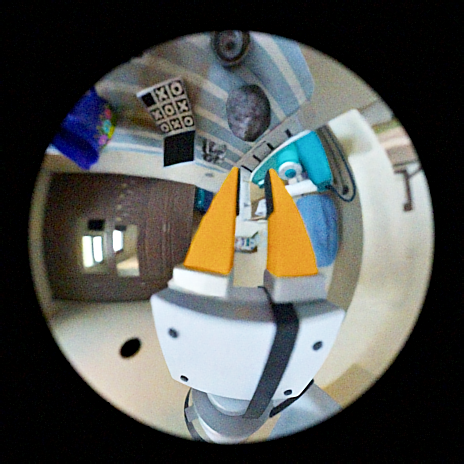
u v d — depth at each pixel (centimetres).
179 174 125.2
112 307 69.7
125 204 88.4
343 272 31.3
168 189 131.4
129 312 82.2
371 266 10.7
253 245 172.1
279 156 18.8
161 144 14.3
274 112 8.1
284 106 6.4
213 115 9.8
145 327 72.0
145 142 11.7
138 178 95.5
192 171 123.0
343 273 30.9
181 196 147.4
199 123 11.3
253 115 7.1
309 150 11.1
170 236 139.7
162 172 109.9
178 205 145.6
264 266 155.9
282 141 15.4
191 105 7.0
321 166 10.4
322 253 55.6
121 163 59.0
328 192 66.7
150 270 116.8
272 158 20.6
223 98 6.5
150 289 113.4
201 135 14.6
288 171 18.7
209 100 6.6
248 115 7.3
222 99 6.6
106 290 61.9
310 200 63.9
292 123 9.7
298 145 12.6
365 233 13.4
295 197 105.9
